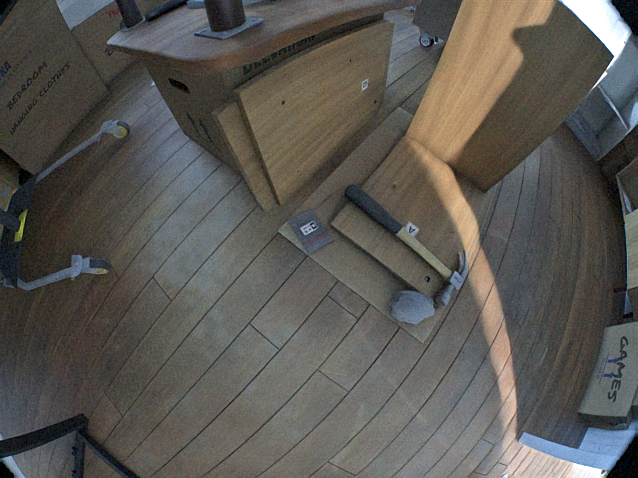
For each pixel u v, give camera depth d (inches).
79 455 9.05
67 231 20.15
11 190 17.87
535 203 21.42
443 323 17.34
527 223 20.45
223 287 18.47
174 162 22.77
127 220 20.51
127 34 9.33
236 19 6.58
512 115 12.36
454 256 18.44
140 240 19.78
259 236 19.92
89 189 22.12
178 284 18.46
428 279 18.13
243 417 14.86
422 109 18.77
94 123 26.96
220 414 14.84
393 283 18.37
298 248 19.57
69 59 16.74
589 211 21.50
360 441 14.10
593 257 18.69
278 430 14.54
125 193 21.64
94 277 18.41
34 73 11.55
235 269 18.97
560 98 7.77
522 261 18.95
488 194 20.63
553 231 20.14
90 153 24.38
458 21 9.49
